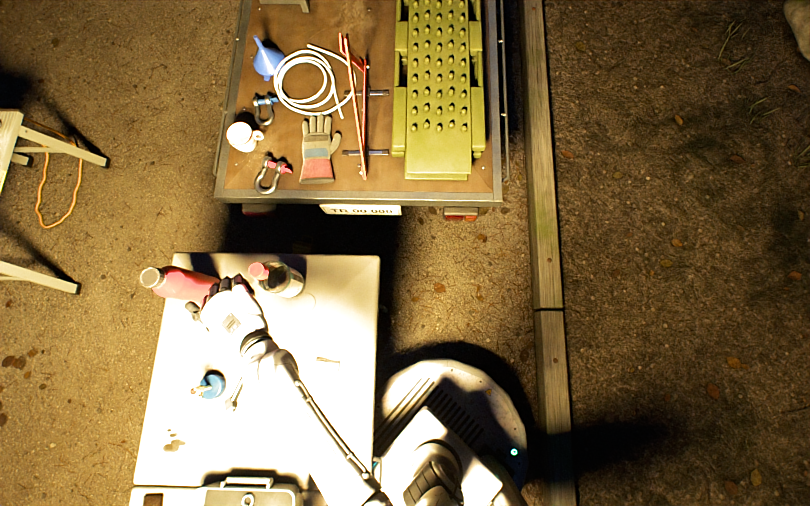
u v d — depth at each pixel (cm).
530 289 181.8
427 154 123.5
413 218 191.0
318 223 191.0
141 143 203.0
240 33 144.5
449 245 187.4
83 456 167.1
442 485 86.2
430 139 123.7
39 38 219.9
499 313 179.3
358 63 122.8
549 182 182.3
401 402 145.8
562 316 167.6
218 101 208.4
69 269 187.2
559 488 151.7
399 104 126.9
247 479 92.7
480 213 190.7
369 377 102.2
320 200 129.9
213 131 204.1
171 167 199.4
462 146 123.4
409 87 128.4
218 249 188.5
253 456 98.0
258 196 128.7
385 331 178.0
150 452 98.5
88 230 191.8
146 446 98.9
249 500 93.0
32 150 180.1
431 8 136.0
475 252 186.4
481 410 144.9
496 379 172.3
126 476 165.0
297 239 189.2
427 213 191.1
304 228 190.5
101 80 212.6
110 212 193.9
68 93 210.9
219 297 80.9
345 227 190.3
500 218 190.4
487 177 129.3
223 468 97.4
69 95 210.6
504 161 197.2
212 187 196.4
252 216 137.0
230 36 218.4
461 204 130.9
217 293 81.7
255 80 139.6
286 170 127.5
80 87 211.7
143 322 180.5
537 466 163.7
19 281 185.7
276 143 133.4
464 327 178.0
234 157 132.3
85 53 217.0
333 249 187.7
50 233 191.7
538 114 191.1
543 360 163.8
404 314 179.8
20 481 165.1
